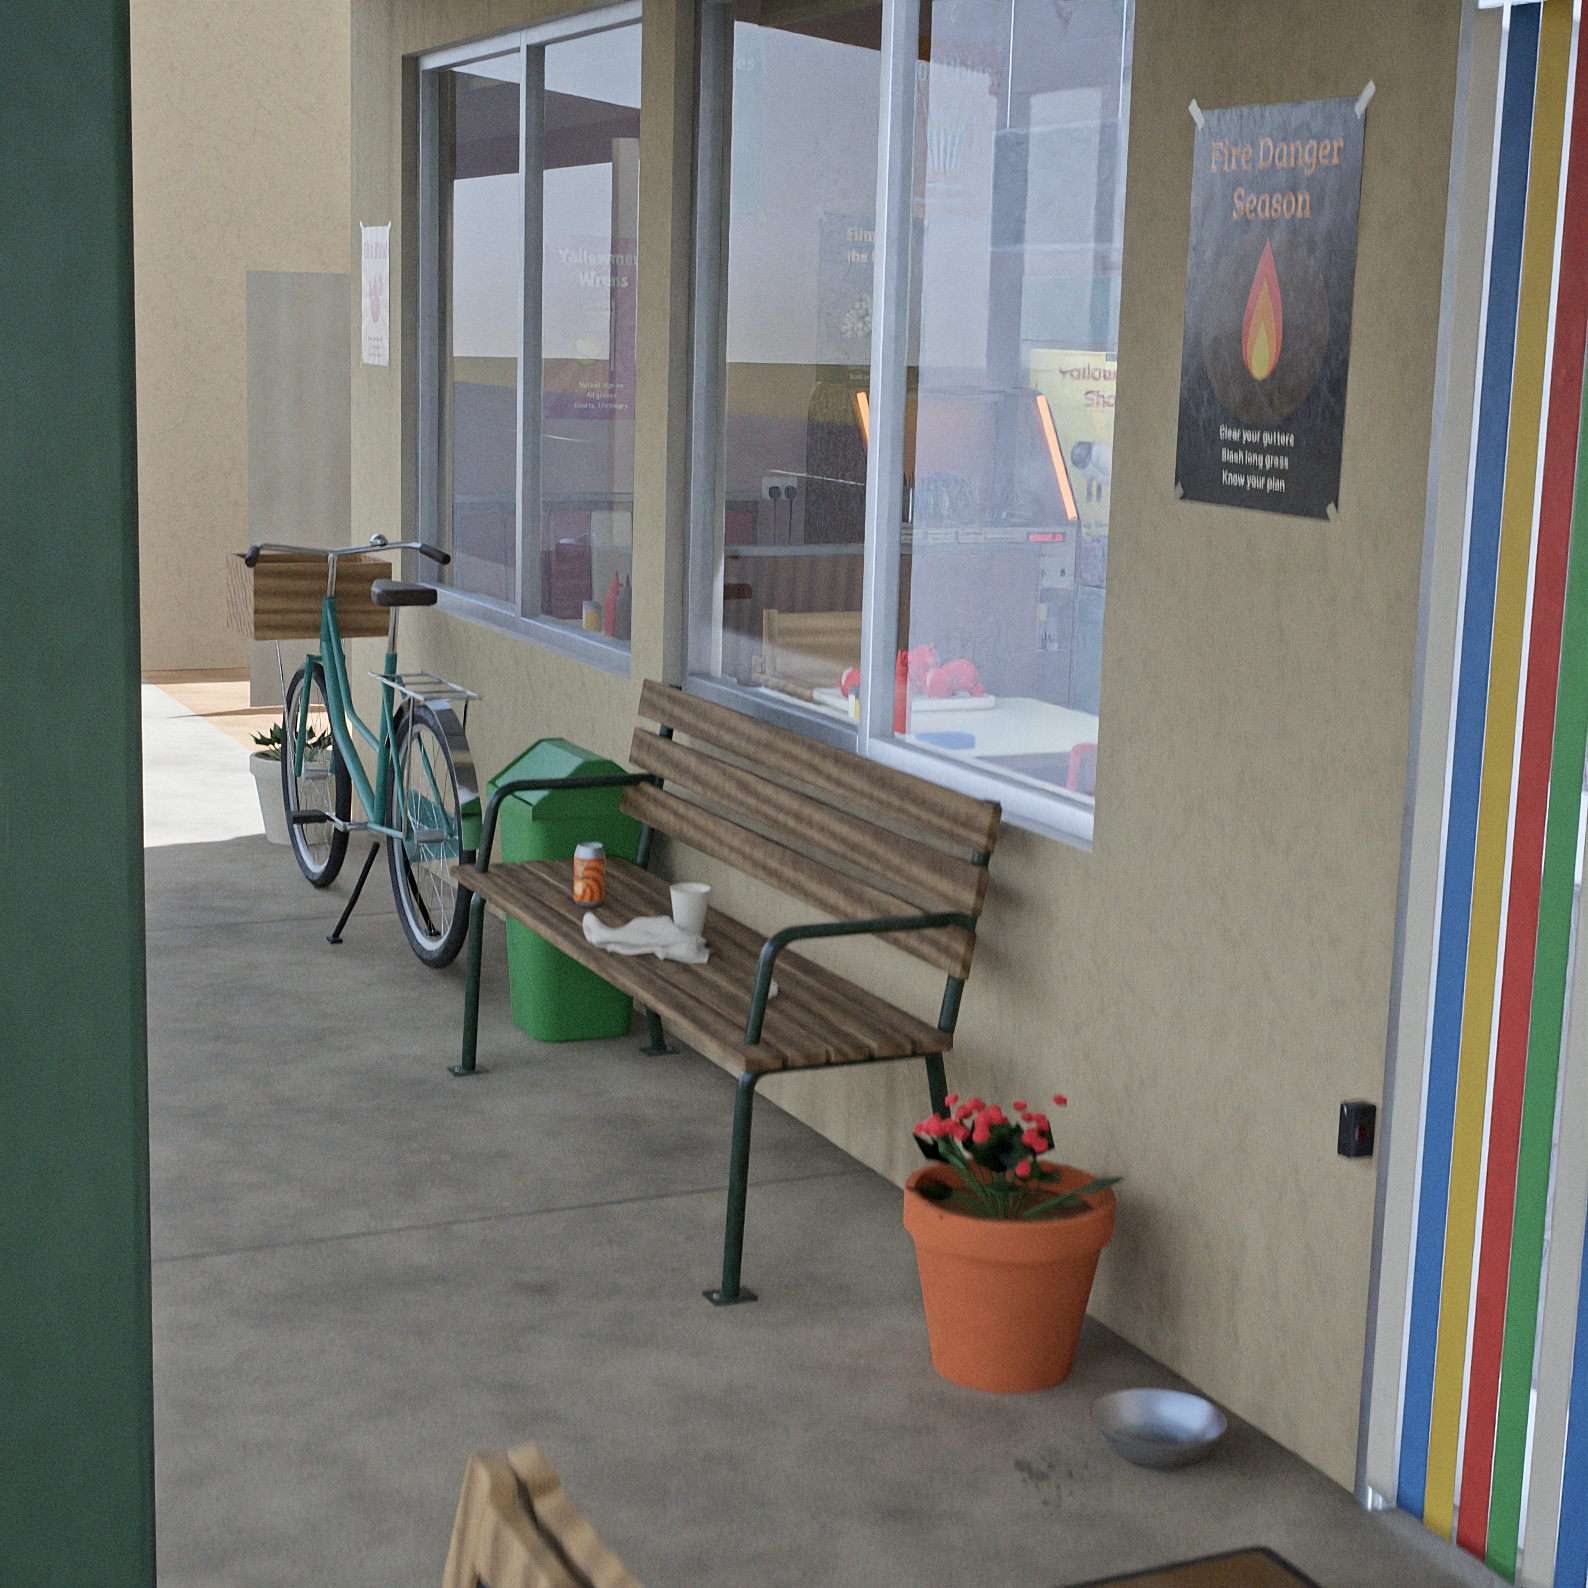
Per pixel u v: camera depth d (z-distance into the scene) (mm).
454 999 6309
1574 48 3343
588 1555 1639
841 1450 3853
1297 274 3734
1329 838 3736
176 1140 5186
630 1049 5924
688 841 5495
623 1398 4015
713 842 5383
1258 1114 3932
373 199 7920
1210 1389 4089
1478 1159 3429
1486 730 3371
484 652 7175
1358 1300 3730
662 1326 4305
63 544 646
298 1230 4702
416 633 7747
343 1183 4961
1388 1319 3621
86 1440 689
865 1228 4800
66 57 626
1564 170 3371
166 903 7225
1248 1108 3955
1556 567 3243
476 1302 4385
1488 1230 3425
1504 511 3318
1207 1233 4074
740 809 5288
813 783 5012
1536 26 3226
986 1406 4025
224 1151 5127
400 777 6545
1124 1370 4180
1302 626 3769
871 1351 4227
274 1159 5088
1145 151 4076
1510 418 3299
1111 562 4228
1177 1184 4145
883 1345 4253
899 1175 5035
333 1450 3802
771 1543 3553
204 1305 4337
